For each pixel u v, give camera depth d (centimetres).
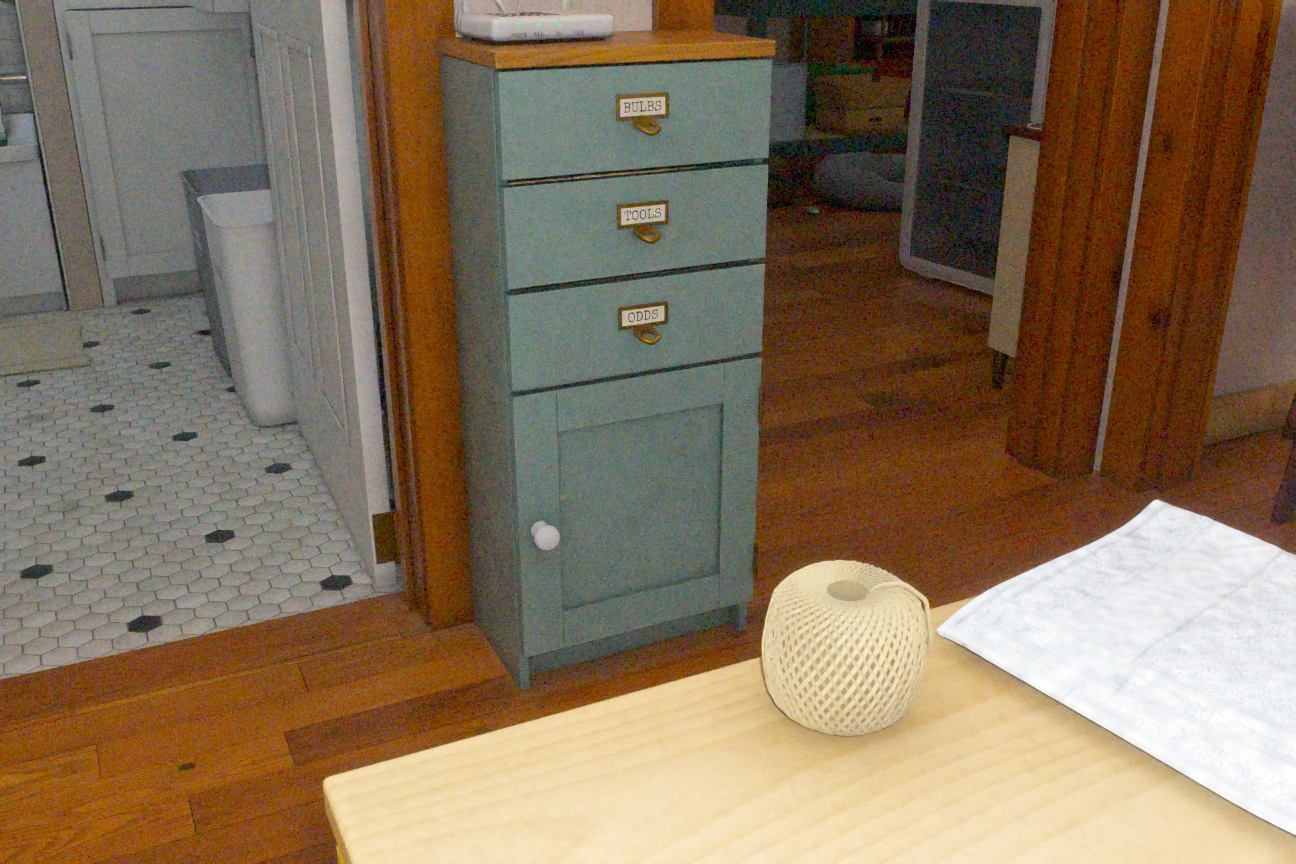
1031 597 63.8
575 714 59.3
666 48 150.1
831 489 240.0
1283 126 239.9
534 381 157.9
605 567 174.0
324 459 236.4
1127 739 55.9
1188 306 225.7
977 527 224.6
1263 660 58.1
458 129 158.6
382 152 167.4
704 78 153.9
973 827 51.7
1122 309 235.3
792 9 490.0
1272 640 59.8
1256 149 220.6
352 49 265.5
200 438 264.0
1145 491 238.8
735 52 154.4
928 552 215.5
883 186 474.3
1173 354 228.7
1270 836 51.1
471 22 152.4
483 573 183.7
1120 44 211.9
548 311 155.4
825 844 50.8
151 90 341.2
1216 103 211.5
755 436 176.8
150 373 303.0
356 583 205.4
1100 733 57.8
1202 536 69.6
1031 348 242.6
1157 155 219.3
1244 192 223.0
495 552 175.9
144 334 332.7
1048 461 245.1
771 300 363.2
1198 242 221.4
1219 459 253.7
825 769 55.4
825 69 586.7
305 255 217.5
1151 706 56.5
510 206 148.4
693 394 169.6
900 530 223.5
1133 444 236.0
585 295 157.0
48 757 161.4
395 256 170.5
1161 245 221.9
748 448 177.0
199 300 354.7
